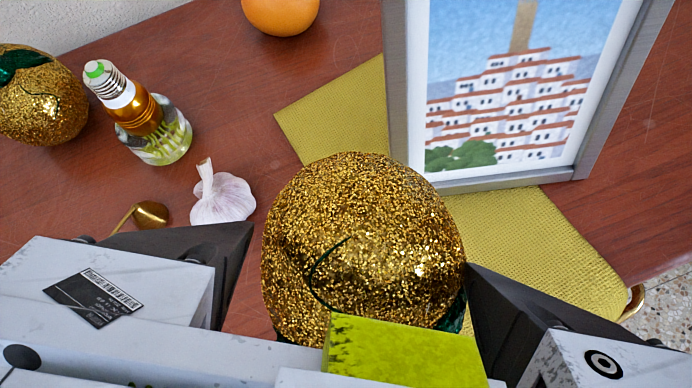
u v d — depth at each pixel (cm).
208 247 13.3
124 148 46.3
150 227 41.4
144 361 8.2
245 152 44.2
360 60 46.3
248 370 8.5
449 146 34.8
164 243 12.6
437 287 16.1
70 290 9.5
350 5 49.1
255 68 47.8
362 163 17.7
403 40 26.4
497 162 36.7
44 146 47.8
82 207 44.4
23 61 40.5
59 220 44.3
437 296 16.2
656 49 42.1
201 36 50.4
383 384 7.5
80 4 50.4
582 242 36.4
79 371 8.4
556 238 36.8
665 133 39.0
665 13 25.9
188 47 50.1
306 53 47.6
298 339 17.0
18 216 45.1
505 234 37.5
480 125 33.2
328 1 49.7
